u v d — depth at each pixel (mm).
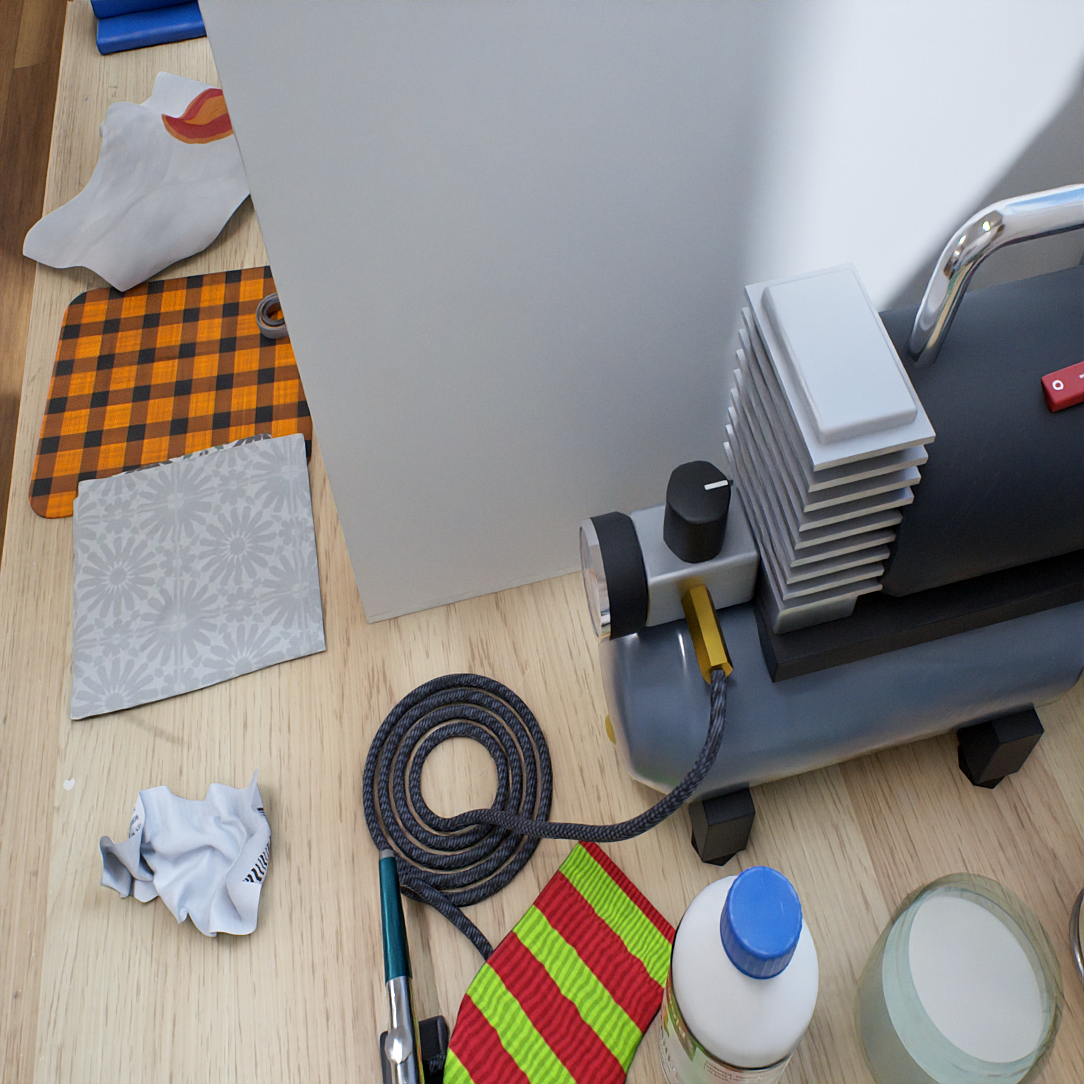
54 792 526
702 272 448
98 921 492
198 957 481
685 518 377
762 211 432
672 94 383
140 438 642
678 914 483
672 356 479
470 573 559
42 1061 461
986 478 353
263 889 497
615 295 445
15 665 565
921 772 514
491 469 504
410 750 526
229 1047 461
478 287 424
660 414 506
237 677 556
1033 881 485
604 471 526
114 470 629
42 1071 459
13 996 476
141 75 842
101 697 546
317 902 493
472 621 568
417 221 395
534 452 503
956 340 360
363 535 516
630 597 389
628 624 395
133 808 520
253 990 473
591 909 482
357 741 534
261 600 575
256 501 609
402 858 497
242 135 354
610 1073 446
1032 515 363
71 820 518
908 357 356
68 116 817
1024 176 453
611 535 392
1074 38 408
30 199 2048
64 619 579
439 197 390
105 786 527
